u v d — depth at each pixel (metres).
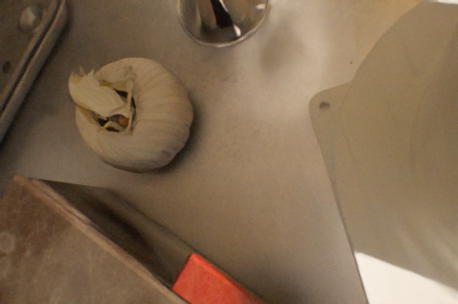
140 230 0.208
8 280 0.180
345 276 0.208
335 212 0.214
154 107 0.211
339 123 0.146
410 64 0.142
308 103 0.226
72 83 0.214
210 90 0.244
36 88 0.278
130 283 0.164
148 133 0.211
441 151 0.083
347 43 0.226
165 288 0.161
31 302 0.175
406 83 0.141
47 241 0.177
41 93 0.277
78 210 0.187
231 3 0.227
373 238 0.137
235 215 0.228
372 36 0.223
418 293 0.131
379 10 0.224
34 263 0.177
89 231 0.173
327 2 0.232
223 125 0.238
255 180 0.228
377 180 0.139
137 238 0.194
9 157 0.276
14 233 0.182
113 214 0.209
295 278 0.214
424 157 0.103
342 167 0.143
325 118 0.217
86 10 0.277
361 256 0.137
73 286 0.170
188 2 0.234
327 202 0.216
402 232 0.135
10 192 0.186
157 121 0.211
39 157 0.269
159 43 0.258
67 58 0.275
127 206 0.237
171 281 0.169
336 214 0.214
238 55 0.242
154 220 0.241
